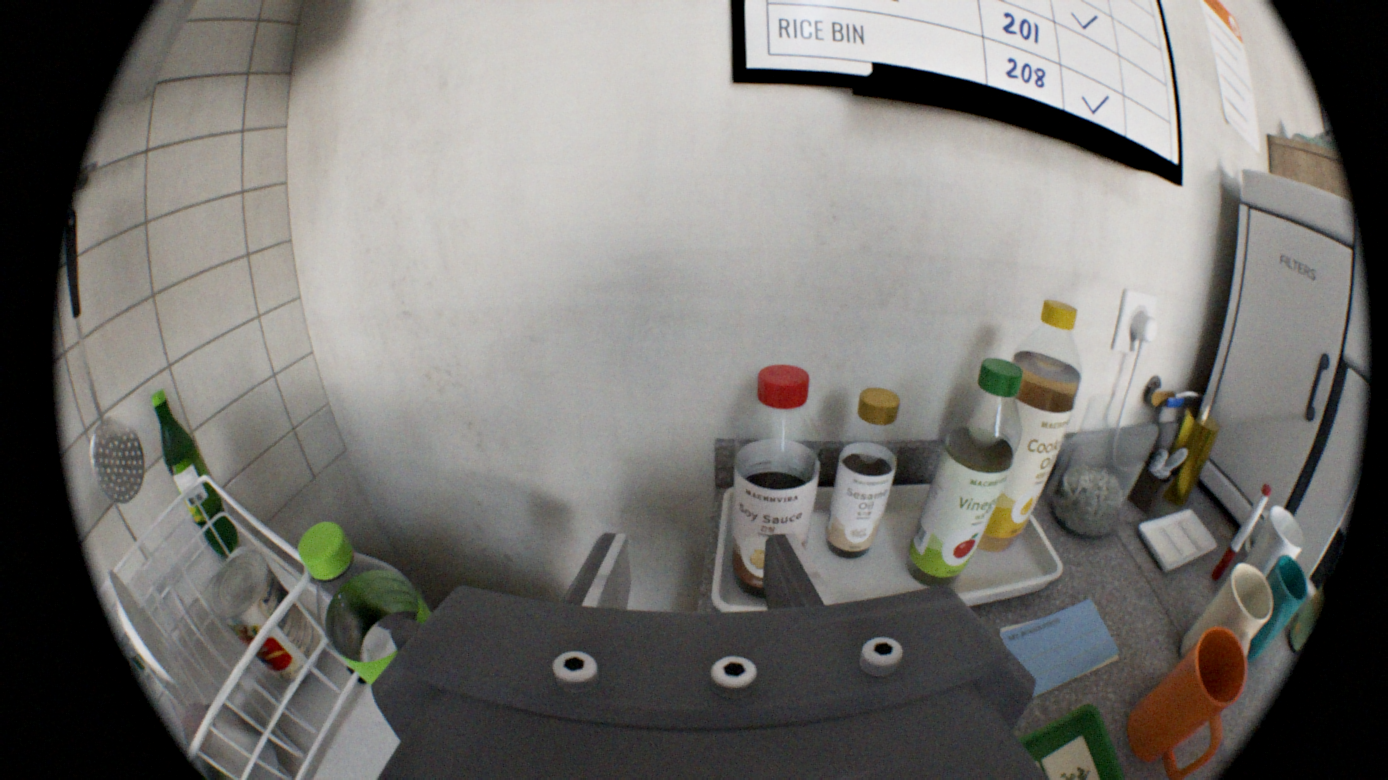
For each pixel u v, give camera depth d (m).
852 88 0.324
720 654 0.051
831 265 0.394
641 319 0.434
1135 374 0.387
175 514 0.174
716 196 0.381
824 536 0.398
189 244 0.220
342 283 0.456
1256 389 0.204
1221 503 0.258
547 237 0.410
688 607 0.608
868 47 0.301
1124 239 0.329
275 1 0.207
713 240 0.397
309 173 0.394
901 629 0.053
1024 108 0.246
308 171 0.393
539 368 0.468
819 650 0.051
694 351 0.441
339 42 0.315
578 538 0.570
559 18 0.320
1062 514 0.352
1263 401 0.186
